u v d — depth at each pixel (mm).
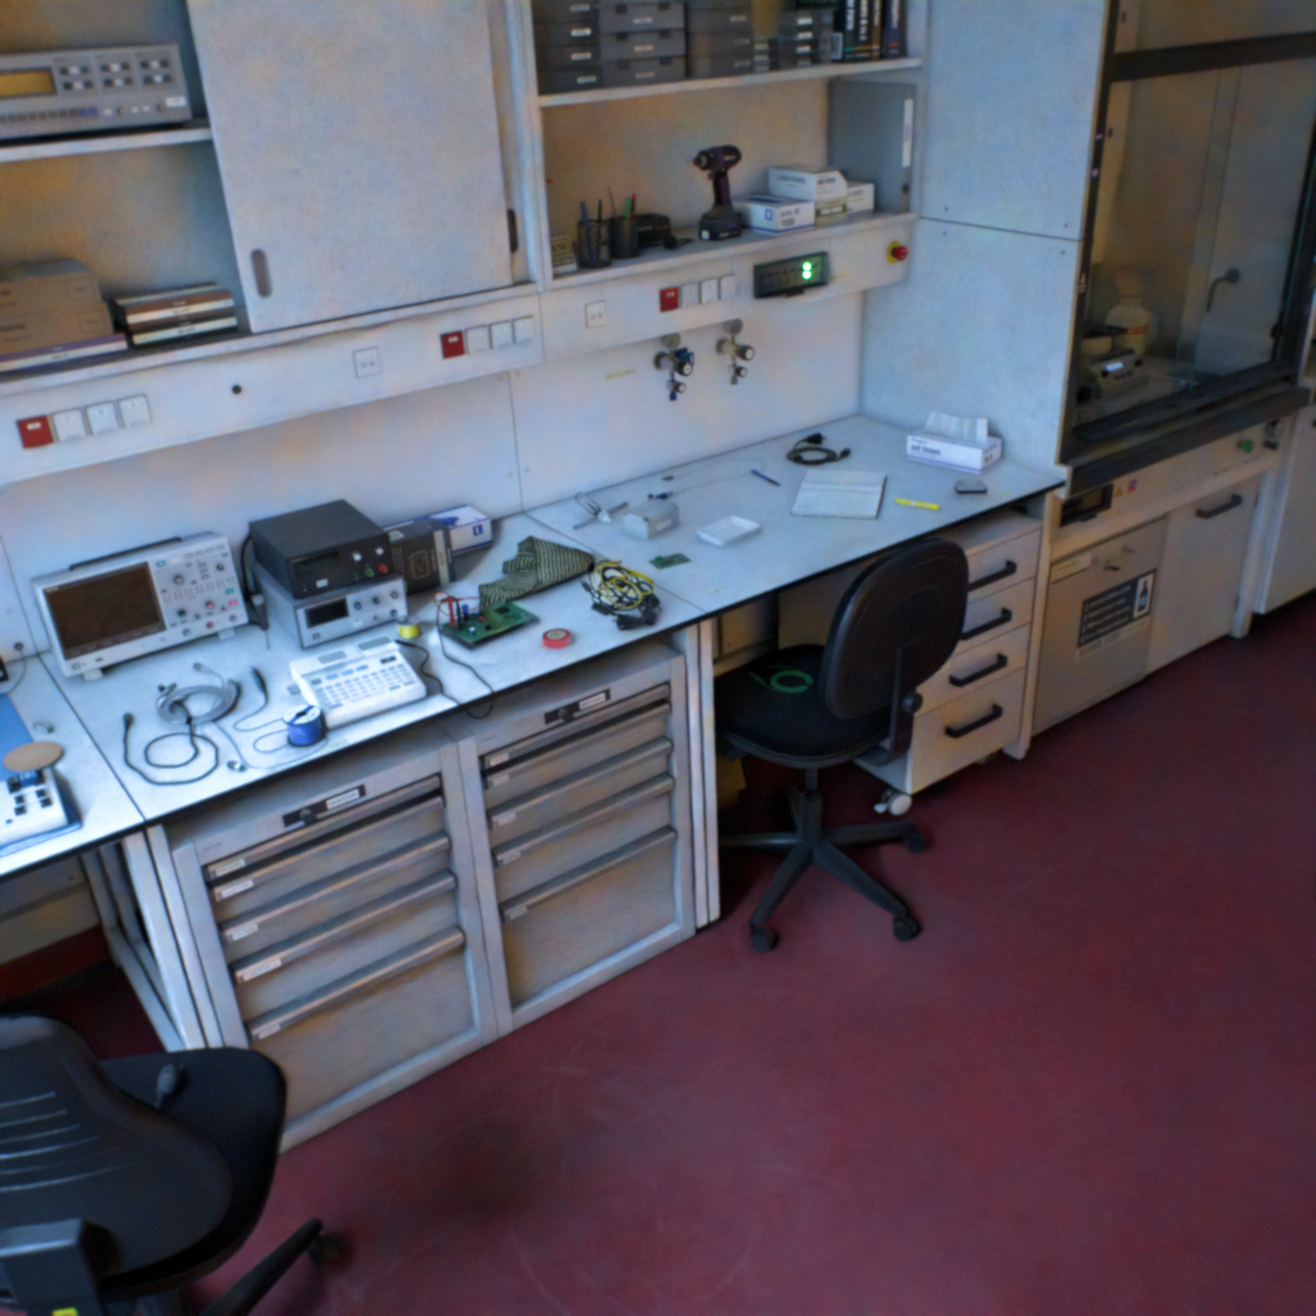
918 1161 2551
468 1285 2351
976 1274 2327
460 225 2705
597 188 3204
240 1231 1830
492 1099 2739
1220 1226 2392
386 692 2419
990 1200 2464
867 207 3430
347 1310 2317
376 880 2548
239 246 2453
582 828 2793
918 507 3225
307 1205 2521
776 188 3390
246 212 2438
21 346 2342
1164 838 3443
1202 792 3623
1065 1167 2523
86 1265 1621
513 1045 2876
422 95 2557
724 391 3566
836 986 2998
